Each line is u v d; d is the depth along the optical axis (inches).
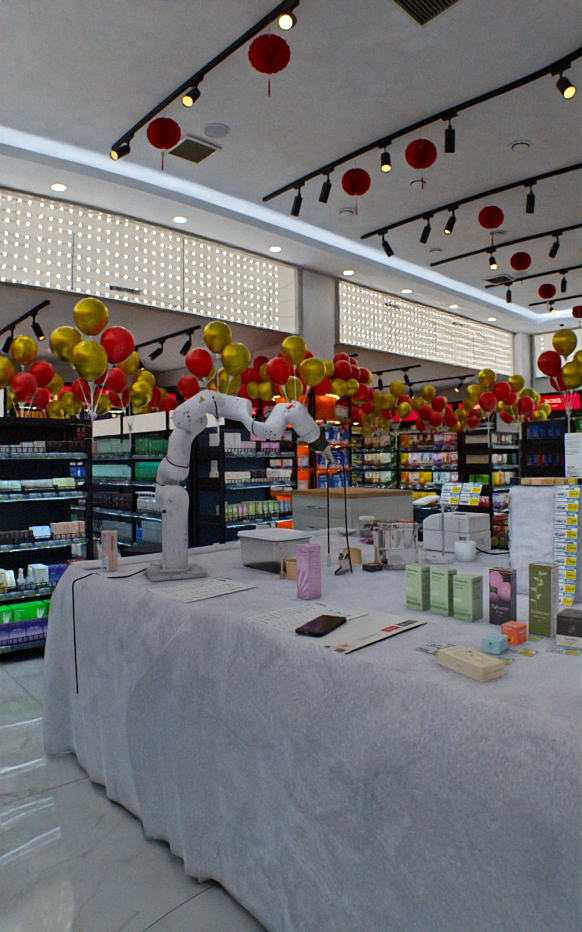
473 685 41.72
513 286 347.11
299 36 130.62
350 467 303.50
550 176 200.37
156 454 198.08
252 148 187.19
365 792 41.55
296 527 184.91
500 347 431.13
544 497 67.47
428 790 37.27
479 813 34.35
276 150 188.92
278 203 230.69
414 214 242.55
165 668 61.55
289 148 187.75
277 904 49.98
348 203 231.53
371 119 170.02
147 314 237.16
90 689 77.74
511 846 32.74
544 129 170.52
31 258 196.60
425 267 312.01
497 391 276.75
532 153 186.80
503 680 42.38
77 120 162.75
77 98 151.31
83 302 140.96
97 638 74.96
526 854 32.04
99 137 174.16
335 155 192.82
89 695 77.88
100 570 88.48
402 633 54.80
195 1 118.25
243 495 194.79
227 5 119.60
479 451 286.15
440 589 61.03
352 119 170.14
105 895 56.71
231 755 54.68
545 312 410.09
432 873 36.97
